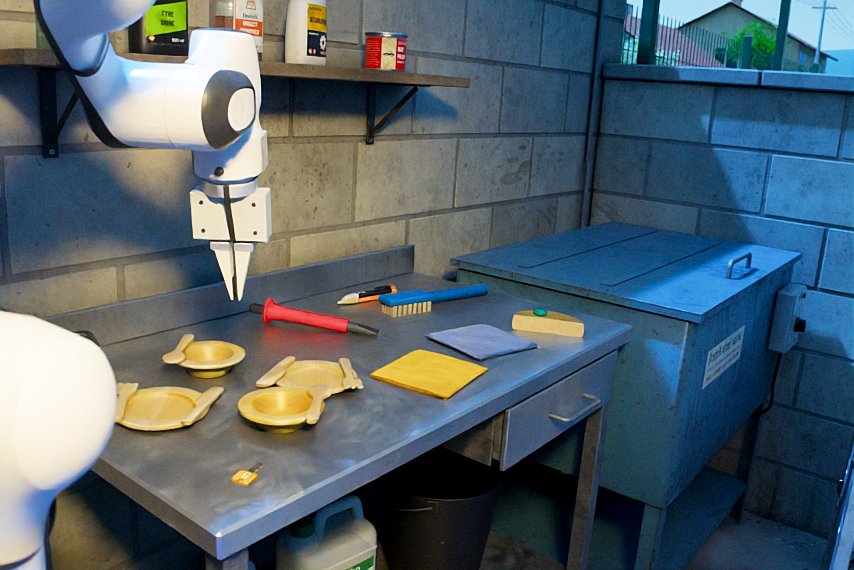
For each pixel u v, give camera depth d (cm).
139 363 119.2
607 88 259.4
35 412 40.8
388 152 179.8
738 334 183.0
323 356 127.3
